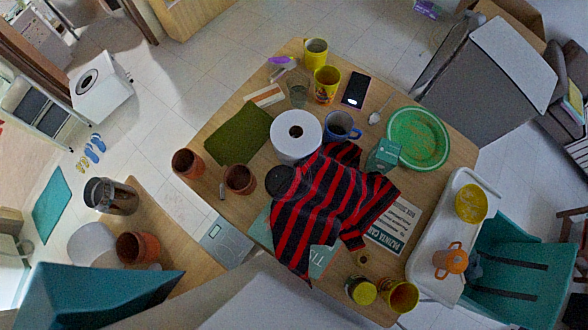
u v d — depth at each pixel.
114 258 0.416
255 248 1.288
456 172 0.630
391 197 0.643
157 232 0.499
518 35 0.762
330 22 1.891
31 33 1.235
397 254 0.596
